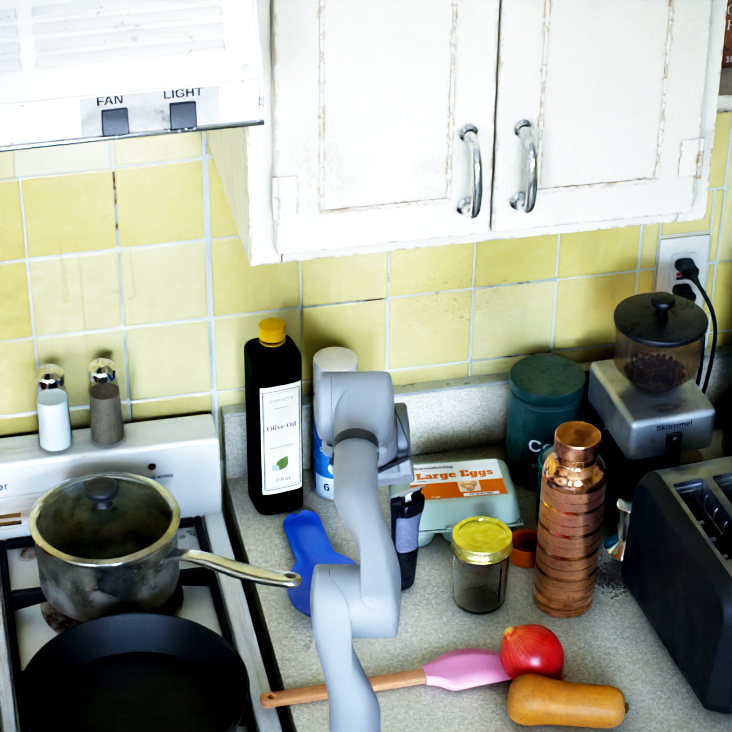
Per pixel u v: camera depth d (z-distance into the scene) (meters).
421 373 2.514
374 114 1.931
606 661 2.226
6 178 2.232
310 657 2.230
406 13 1.877
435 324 2.477
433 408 2.526
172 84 1.733
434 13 1.884
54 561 2.222
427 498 2.370
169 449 2.402
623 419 2.348
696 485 2.228
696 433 2.361
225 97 1.751
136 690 2.153
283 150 1.930
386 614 1.658
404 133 1.950
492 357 2.527
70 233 2.290
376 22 1.876
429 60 1.911
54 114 1.721
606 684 2.194
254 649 2.255
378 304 2.442
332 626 1.658
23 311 2.332
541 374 2.455
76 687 2.155
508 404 2.477
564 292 2.495
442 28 1.895
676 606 2.179
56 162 2.237
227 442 2.483
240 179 2.015
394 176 1.975
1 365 2.367
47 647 2.148
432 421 2.537
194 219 2.317
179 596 2.345
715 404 2.630
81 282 2.329
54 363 2.382
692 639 2.146
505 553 2.247
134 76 1.726
